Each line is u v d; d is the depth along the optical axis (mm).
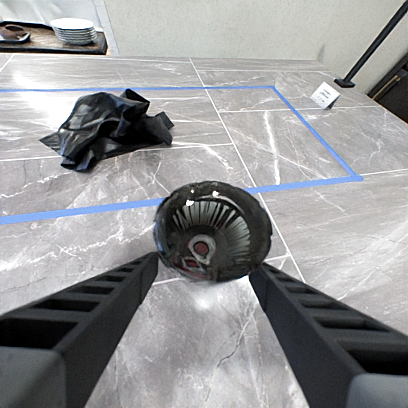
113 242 267
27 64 554
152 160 369
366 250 296
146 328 213
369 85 1043
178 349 205
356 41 814
